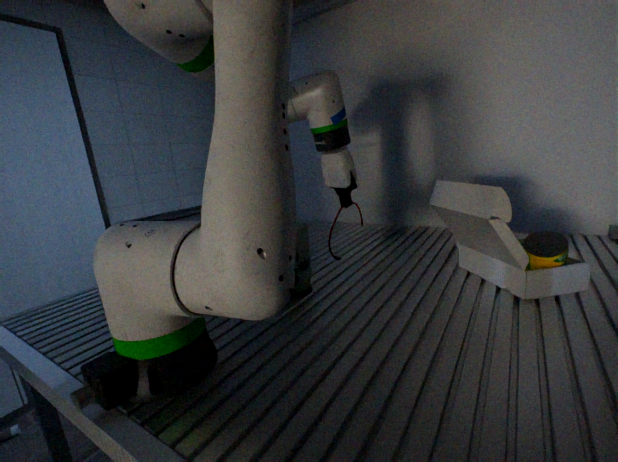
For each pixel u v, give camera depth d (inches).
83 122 73.66
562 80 38.45
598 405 15.48
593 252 35.78
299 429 15.47
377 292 30.05
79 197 74.15
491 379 17.64
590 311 23.49
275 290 14.76
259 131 14.70
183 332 18.63
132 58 84.17
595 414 15.01
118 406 18.07
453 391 17.63
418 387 17.49
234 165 14.35
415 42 45.92
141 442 15.69
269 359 21.28
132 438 15.97
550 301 25.32
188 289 15.11
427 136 48.16
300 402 17.30
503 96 41.91
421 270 33.72
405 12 45.67
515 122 41.90
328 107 31.82
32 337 26.86
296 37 55.81
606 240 38.09
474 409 15.79
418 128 48.57
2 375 65.41
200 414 16.93
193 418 16.71
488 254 28.98
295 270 16.37
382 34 48.05
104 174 80.48
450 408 16.53
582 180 39.73
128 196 85.68
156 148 91.20
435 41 44.54
